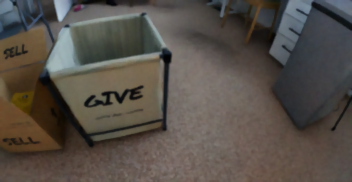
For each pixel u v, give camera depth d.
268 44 1.456
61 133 0.574
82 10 1.959
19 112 0.332
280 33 1.096
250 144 0.638
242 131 0.695
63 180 0.435
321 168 0.478
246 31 1.649
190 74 1.008
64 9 1.760
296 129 0.686
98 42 0.651
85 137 0.531
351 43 0.372
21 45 0.533
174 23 1.638
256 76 1.034
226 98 0.863
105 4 2.159
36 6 2.422
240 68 1.094
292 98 0.737
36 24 1.618
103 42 0.659
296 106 0.704
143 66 0.442
